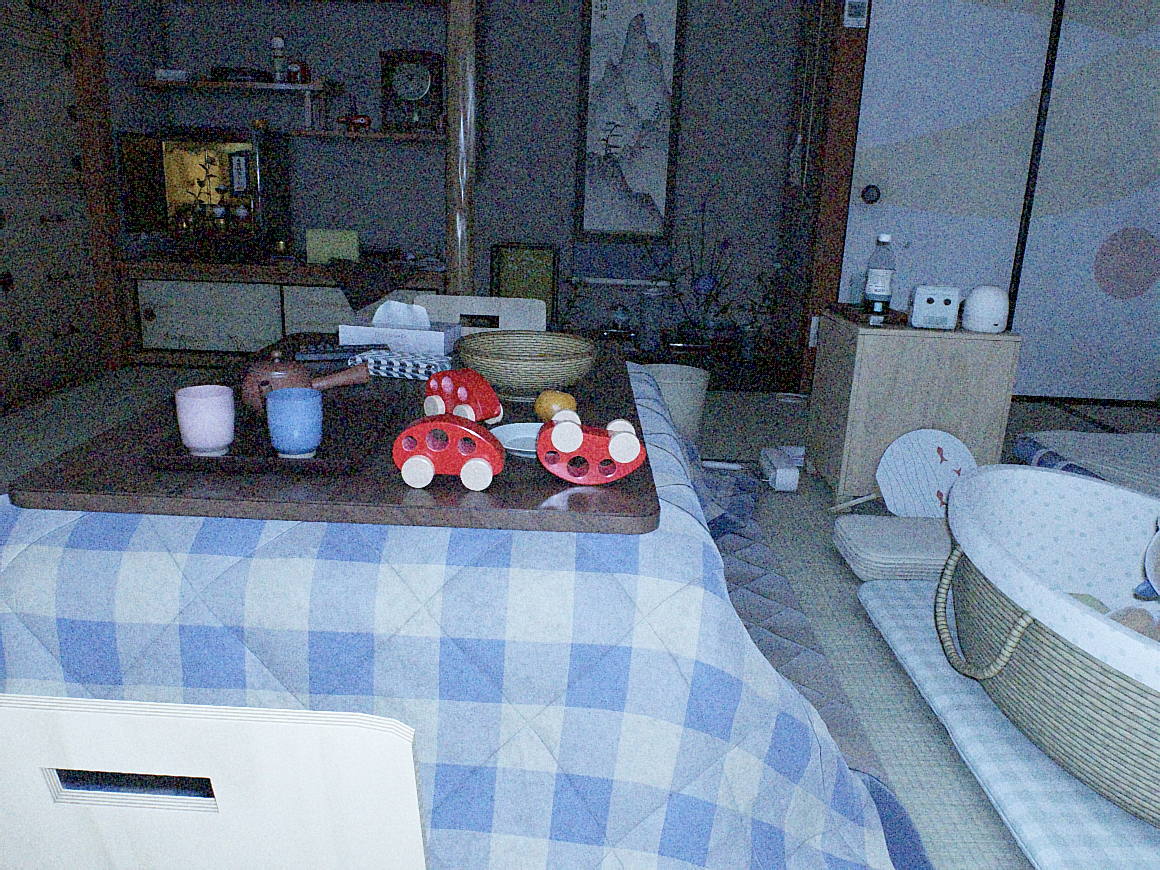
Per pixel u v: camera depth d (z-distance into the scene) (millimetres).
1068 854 973
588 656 902
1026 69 3137
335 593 899
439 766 908
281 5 3617
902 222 3298
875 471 2126
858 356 2045
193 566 909
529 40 3652
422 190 3829
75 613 897
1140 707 969
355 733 500
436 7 3617
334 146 3778
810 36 3451
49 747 511
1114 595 1478
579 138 3741
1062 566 1549
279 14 3627
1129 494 1465
